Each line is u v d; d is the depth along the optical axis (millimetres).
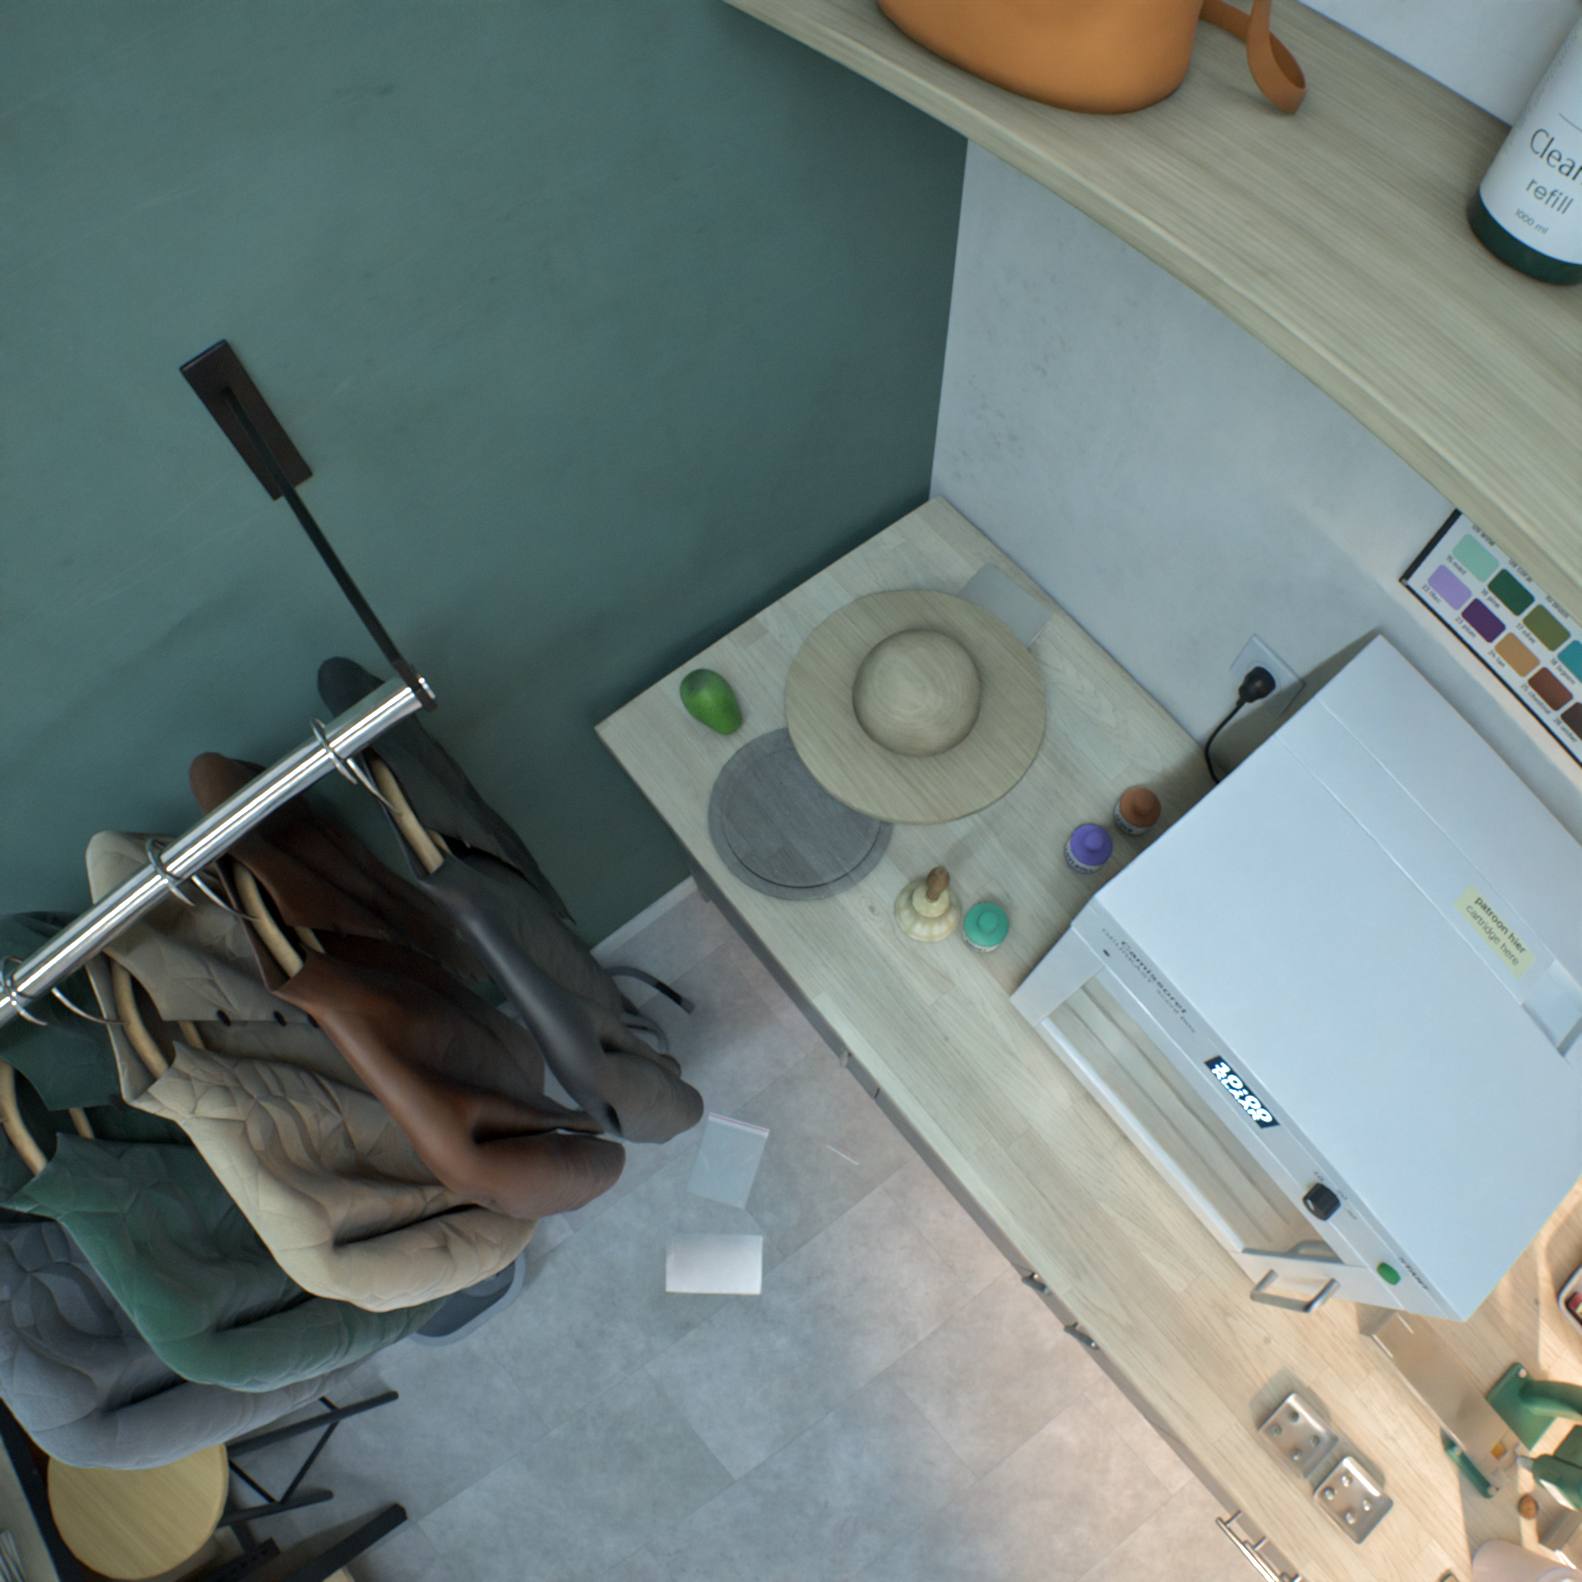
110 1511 1226
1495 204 450
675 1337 1872
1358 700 841
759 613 1416
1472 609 807
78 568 676
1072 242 942
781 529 1344
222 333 623
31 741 756
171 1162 745
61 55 429
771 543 1355
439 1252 823
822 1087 2055
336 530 843
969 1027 1199
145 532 699
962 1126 1156
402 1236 774
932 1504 1736
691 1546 1711
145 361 596
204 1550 1566
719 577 1337
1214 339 878
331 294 660
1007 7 463
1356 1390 1016
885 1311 1885
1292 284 453
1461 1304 651
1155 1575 1660
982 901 1257
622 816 1708
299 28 495
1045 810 1299
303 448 751
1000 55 490
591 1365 1850
